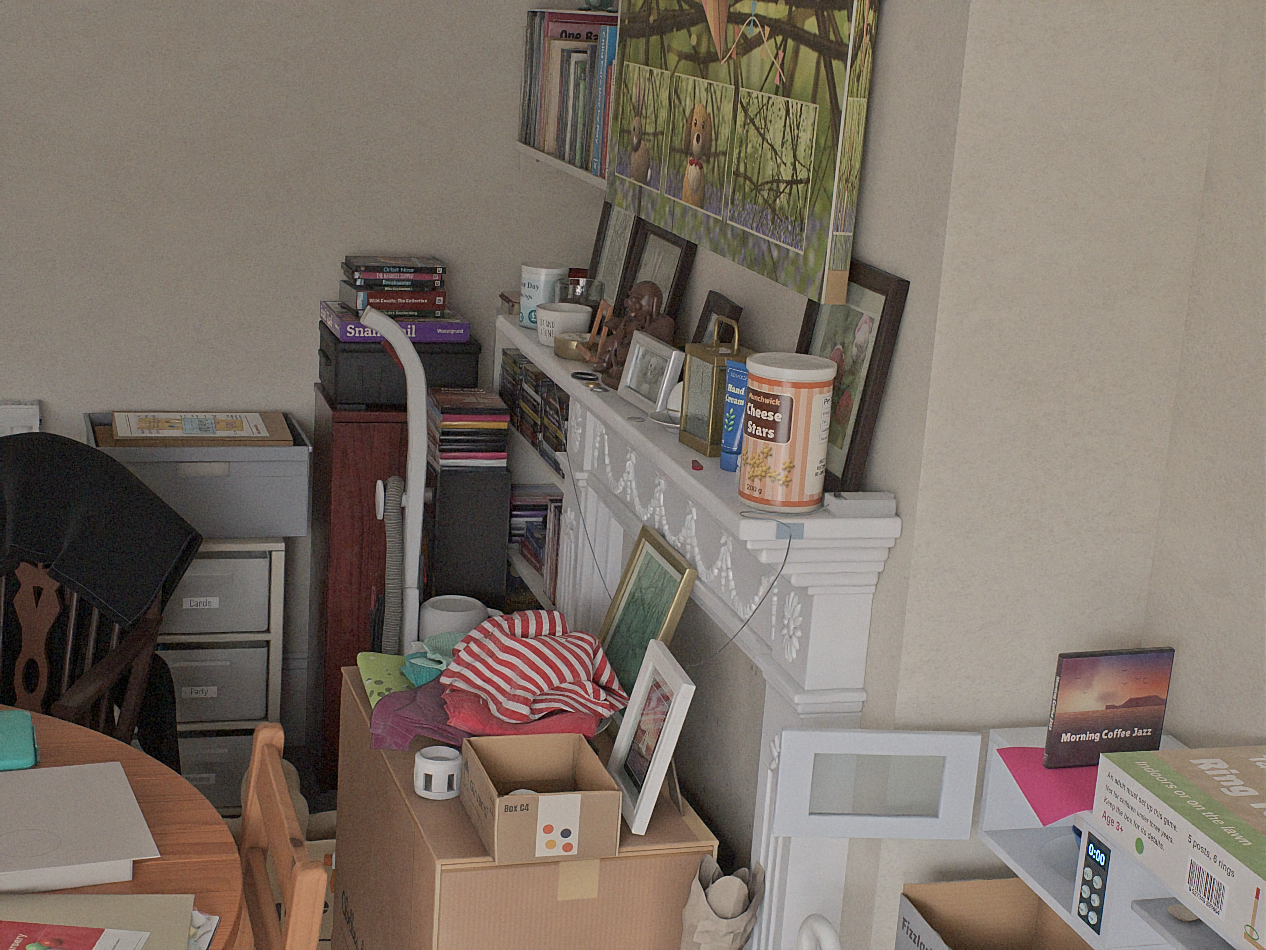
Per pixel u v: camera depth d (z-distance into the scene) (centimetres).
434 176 436.8
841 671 232.0
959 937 221.3
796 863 236.9
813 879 238.1
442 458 396.5
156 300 427.3
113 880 220.5
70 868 218.0
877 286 225.1
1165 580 226.5
